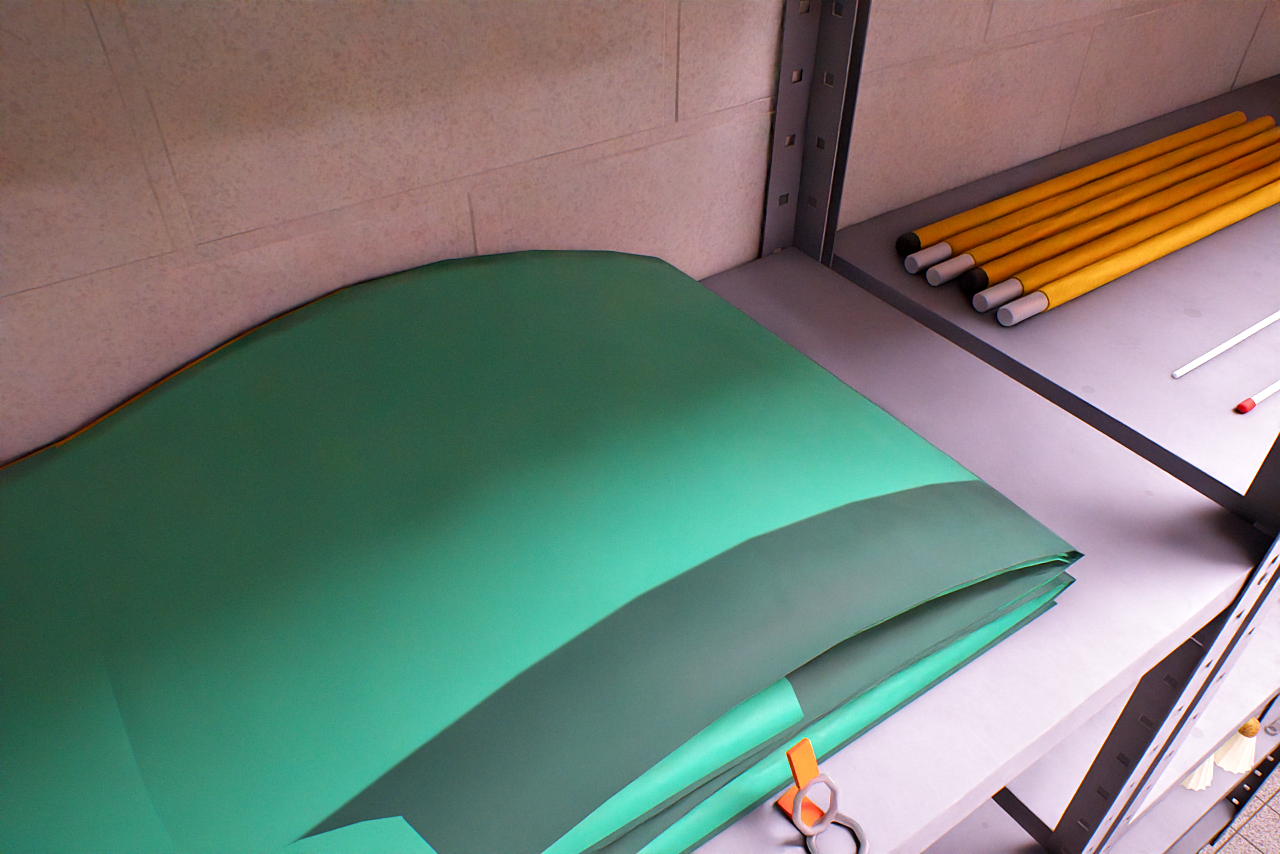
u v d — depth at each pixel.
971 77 0.858
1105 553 0.550
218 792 0.363
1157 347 0.713
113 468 0.501
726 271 0.789
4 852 0.357
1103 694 0.490
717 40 0.673
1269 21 1.120
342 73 0.535
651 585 0.394
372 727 0.366
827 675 0.422
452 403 0.486
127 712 0.395
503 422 0.474
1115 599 0.523
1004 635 0.500
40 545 0.470
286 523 0.445
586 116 0.643
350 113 0.550
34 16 0.441
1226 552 0.552
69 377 0.537
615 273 0.640
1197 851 1.719
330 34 0.520
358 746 0.363
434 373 0.505
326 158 0.556
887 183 0.870
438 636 0.387
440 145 0.593
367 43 0.534
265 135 0.529
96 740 0.387
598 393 0.496
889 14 0.756
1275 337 0.727
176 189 0.518
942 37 0.807
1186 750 0.927
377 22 0.531
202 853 0.348
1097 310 0.751
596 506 0.429
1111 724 0.949
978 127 0.904
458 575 0.406
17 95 0.453
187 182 0.518
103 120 0.478
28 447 0.545
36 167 0.472
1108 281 0.777
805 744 0.404
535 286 0.592
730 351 0.573
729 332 0.602
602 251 0.674
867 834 0.417
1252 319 0.746
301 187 0.557
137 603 0.434
